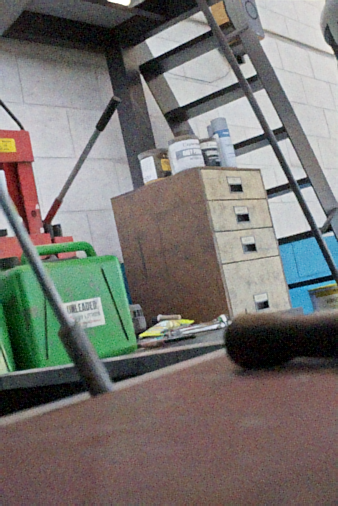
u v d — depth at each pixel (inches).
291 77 177.70
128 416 12.06
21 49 107.12
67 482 7.74
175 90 136.60
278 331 14.15
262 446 7.57
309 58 189.62
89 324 59.03
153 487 6.78
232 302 92.63
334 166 185.18
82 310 58.81
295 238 125.83
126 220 102.15
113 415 12.56
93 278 60.52
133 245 101.64
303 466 6.34
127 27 118.11
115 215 103.47
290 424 8.41
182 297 96.61
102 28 118.58
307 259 162.17
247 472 6.59
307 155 118.20
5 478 8.57
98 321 59.80
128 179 120.16
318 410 8.87
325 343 12.91
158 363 31.61
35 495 7.35
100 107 118.66
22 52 107.16
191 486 6.52
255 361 14.84
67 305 57.80
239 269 95.53
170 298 97.98
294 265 156.97
